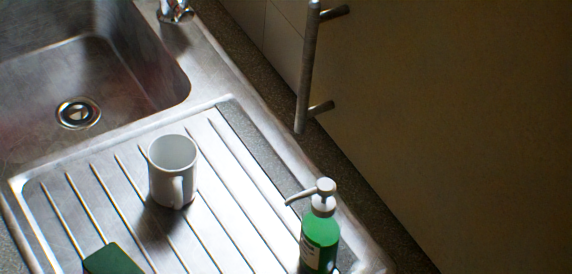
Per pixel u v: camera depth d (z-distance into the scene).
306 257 1.574
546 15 0.716
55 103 2.030
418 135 0.929
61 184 1.684
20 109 2.012
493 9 0.768
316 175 1.728
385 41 0.922
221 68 1.883
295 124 1.045
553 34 0.717
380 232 1.662
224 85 1.854
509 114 0.797
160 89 1.991
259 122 1.800
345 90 1.022
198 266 1.597
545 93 0.748
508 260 0.869
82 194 1.673
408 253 1.637
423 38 0.867
